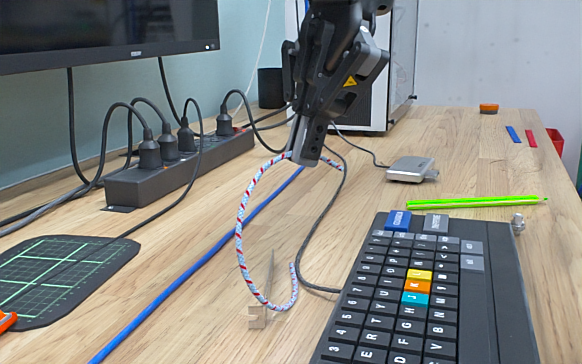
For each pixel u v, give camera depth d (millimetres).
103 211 665
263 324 404
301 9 1034
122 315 428
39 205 690
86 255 529
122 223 624
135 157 929
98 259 523
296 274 486
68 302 443
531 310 427
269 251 541
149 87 1120
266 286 430
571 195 700
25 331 407
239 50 1513
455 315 357
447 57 2670
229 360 369
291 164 871
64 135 903
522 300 399
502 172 808
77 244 559
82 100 936
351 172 819
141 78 1092
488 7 2551
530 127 1134
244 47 1543
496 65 2610
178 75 1222
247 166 862
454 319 353
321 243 559
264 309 409
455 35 2631
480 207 660
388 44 1000
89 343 391
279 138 1067
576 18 2446
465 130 1114
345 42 388
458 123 1189
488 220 617
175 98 1217
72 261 520
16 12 573
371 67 375
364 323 358
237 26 1489
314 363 331
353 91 389
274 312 428
